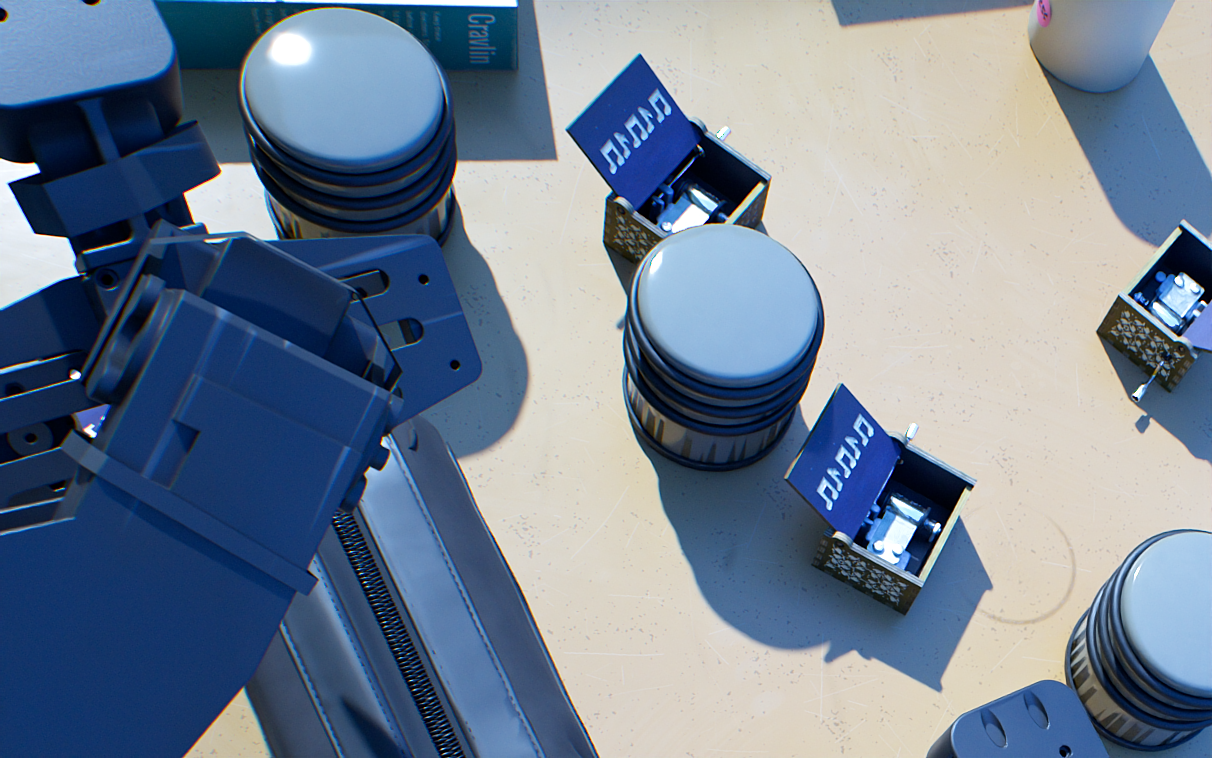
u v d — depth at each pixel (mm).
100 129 404
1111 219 952
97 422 709
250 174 812
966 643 849
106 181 405
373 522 651
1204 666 776
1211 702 782
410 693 634
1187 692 778
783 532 838
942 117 939
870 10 946
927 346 893
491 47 848
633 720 788
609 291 849
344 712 620
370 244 474
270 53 731
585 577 801
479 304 826
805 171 903
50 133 405
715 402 770
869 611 839
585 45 886
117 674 351
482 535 685
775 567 831
